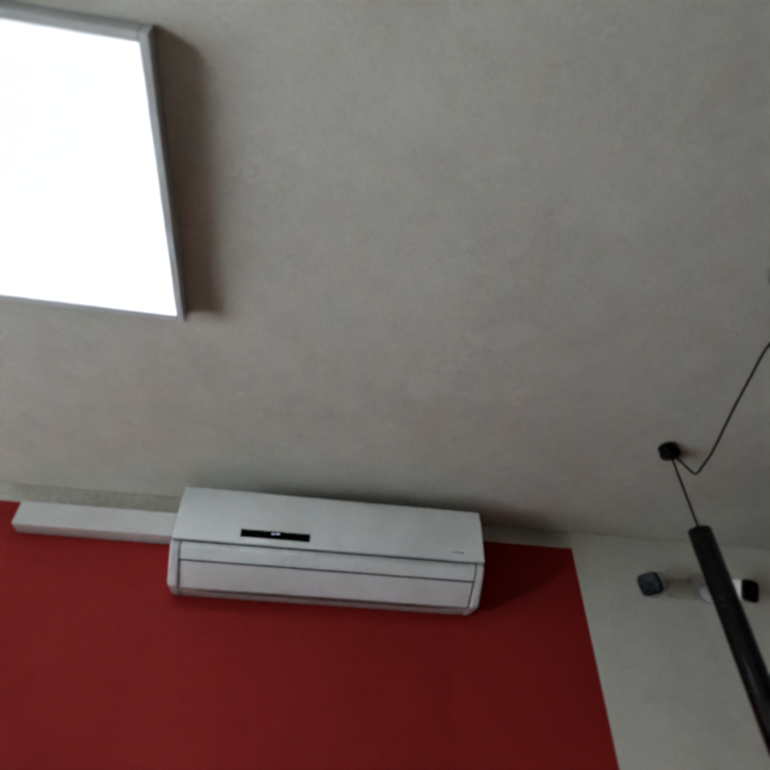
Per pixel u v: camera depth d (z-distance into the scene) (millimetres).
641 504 1991
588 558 2077
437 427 1687
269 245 1233
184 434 1722
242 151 1082
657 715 1762
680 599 2028
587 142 1064
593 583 2016
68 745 1487
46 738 1490
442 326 1398
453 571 1764
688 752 1707
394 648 1770
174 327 1408
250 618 1761
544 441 1732
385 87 996
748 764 1712
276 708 1615
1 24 895
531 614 1908
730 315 1365
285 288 1318
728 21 919
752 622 2013
